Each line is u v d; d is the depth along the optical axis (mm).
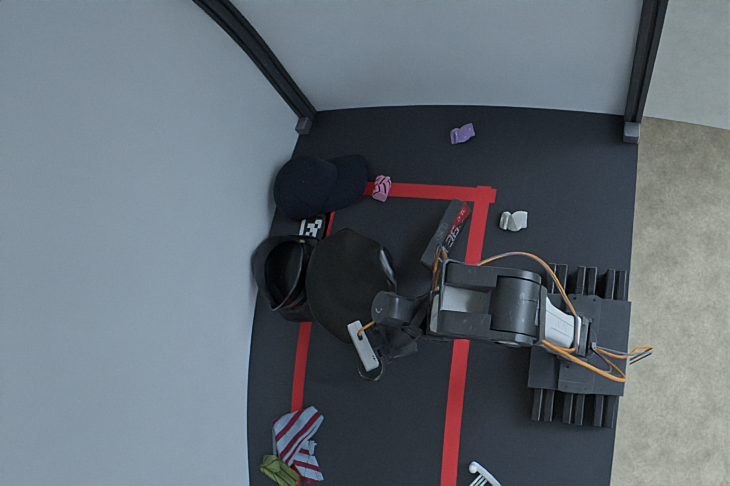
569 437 983
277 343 1023
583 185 1104
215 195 805
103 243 553
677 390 1874
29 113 502
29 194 500
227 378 900
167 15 609
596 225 1083
